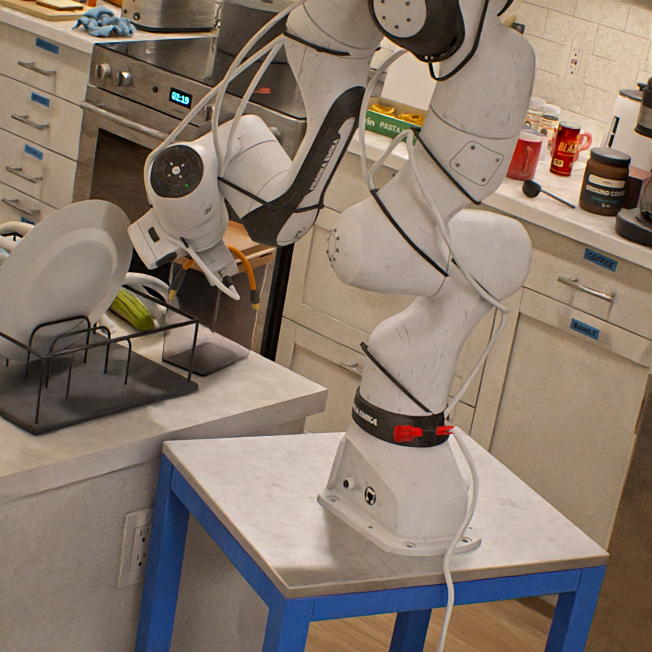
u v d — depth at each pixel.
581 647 2.189
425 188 1.954
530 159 3.810
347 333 4.120
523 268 2.074
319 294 4.171
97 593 2.306
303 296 4.208
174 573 2.291
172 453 2.221
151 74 4.366
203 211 2.156
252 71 4.468
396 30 1.868
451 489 2.090
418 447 2.099
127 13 4.806
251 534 2.040
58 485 2.155
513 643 3.751
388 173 3.960
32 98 4.773
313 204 2.141
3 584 2.159
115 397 2.327
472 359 3.880
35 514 2.160
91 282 2.362
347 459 2.138
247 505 2.111
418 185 1.985
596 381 3.674
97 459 2.193
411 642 2.534
